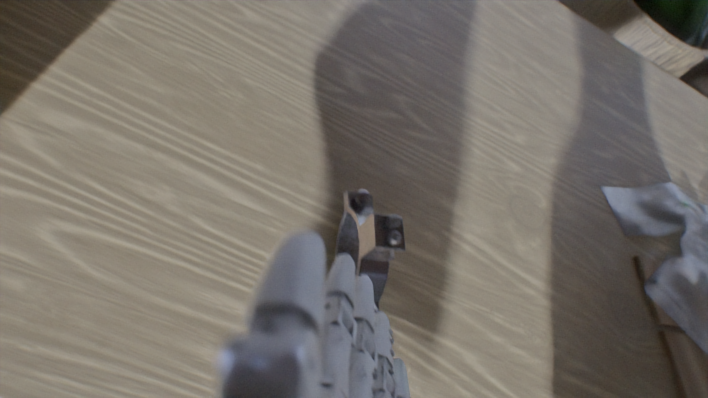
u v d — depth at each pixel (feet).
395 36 1.387
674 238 1.473
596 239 1.295
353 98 1.165
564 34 1.926
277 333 0.228
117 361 0.663
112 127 0.846
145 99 0.906
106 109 0.859
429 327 0.915
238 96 1.010
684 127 1.961
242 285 0.798
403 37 1.403
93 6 0.968
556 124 1.524
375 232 0.726
